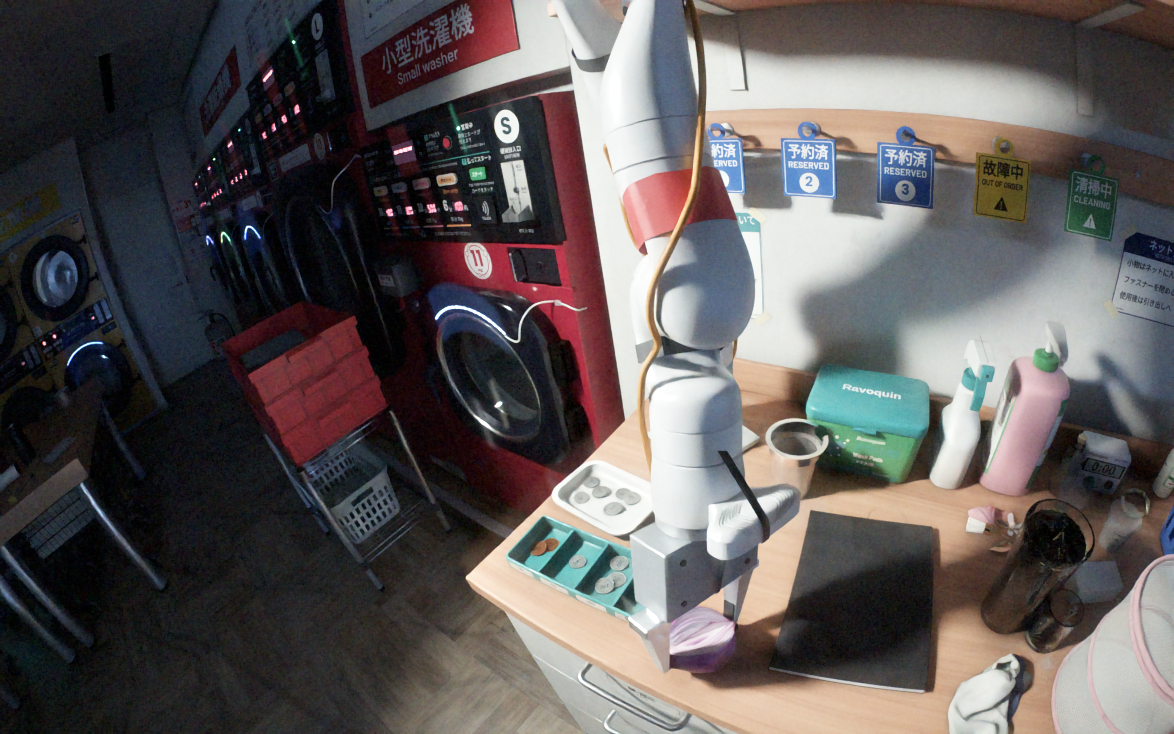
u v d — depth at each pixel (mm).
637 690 484
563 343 1017
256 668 1104
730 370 643
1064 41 299
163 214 3164
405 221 1169
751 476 645
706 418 317
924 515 508
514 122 815
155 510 1852
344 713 1006
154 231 3120
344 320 1252
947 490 531
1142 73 239
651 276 312
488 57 814
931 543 457
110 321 2506
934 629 368
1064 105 342
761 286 743
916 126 477
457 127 902
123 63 1466
